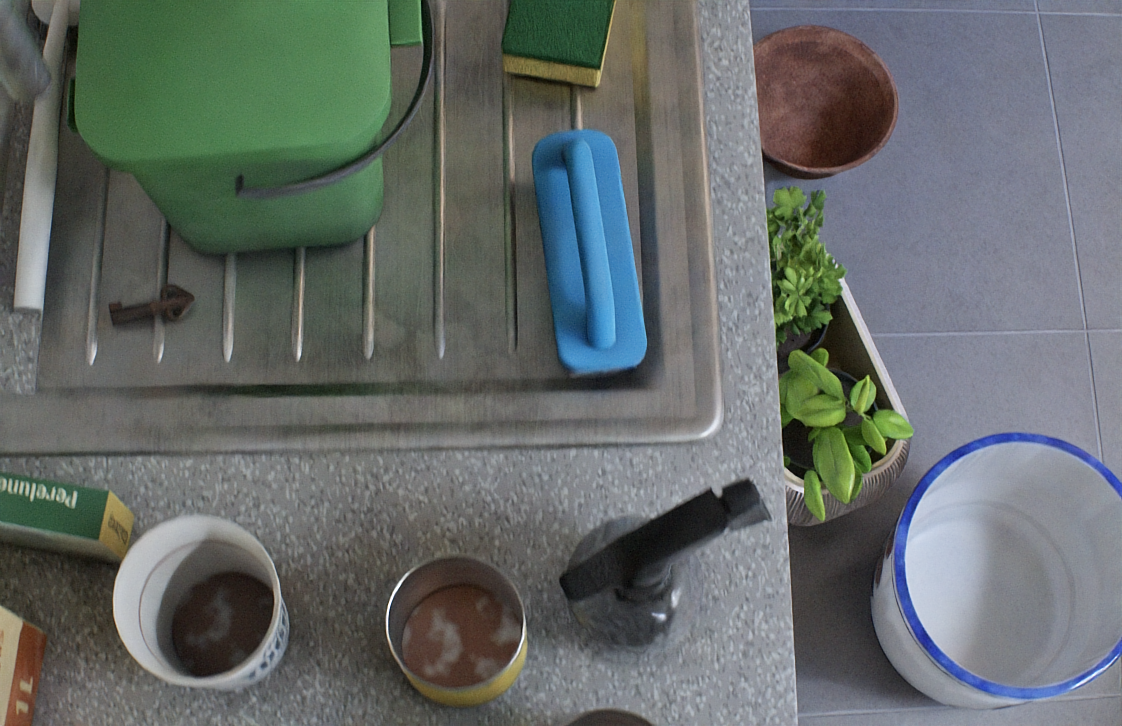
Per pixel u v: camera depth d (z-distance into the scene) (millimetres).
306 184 924
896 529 1662
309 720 973
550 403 1035
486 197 1085
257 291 1063
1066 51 2147
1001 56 2142
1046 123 2112
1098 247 2057
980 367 2005
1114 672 1885
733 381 1042
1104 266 2049
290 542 1008
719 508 836
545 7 1089
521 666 967
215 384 1043
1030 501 1840
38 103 1058
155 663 898
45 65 411
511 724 974
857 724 1867
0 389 1035
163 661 929
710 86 1108
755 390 1041
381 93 893
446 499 1017
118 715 972
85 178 1088
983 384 1998
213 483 1019
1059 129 2109
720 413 1033
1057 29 2157
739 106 1103
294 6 901
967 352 2011
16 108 1101
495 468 1024
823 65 2053
